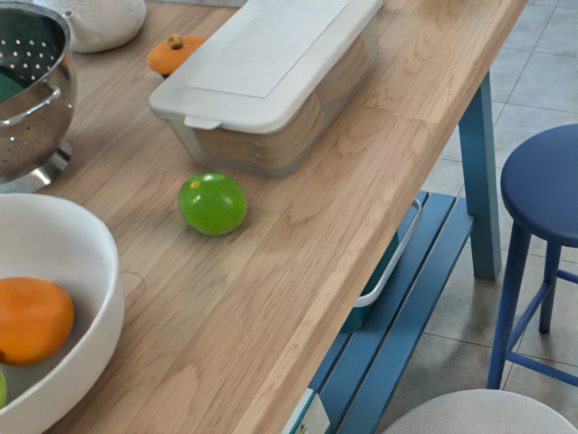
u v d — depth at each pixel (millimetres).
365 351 1504
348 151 791
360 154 786
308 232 711
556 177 1181
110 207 748
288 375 603
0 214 630
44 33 782
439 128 822
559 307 1846
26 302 576
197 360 615
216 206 675
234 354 618
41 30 782
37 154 726
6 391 569
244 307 651
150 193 760
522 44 2661
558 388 1689
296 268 680
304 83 735
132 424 577
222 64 763
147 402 590
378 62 903
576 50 2619
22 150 703
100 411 586
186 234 717
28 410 497
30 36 792
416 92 858
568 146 1230
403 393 1699
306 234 709
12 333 571
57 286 609
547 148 1228
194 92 733
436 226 1737
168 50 858
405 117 826
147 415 582
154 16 1004
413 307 1576
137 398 593
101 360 548
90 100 877
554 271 1560
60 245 643
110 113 857
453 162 2239
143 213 740
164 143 815
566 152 1221
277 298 657
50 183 777
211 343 626
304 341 624
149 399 592
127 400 592
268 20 819
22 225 637
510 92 2468
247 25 813
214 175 681
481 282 1913
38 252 649
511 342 1499
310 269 678
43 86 688
